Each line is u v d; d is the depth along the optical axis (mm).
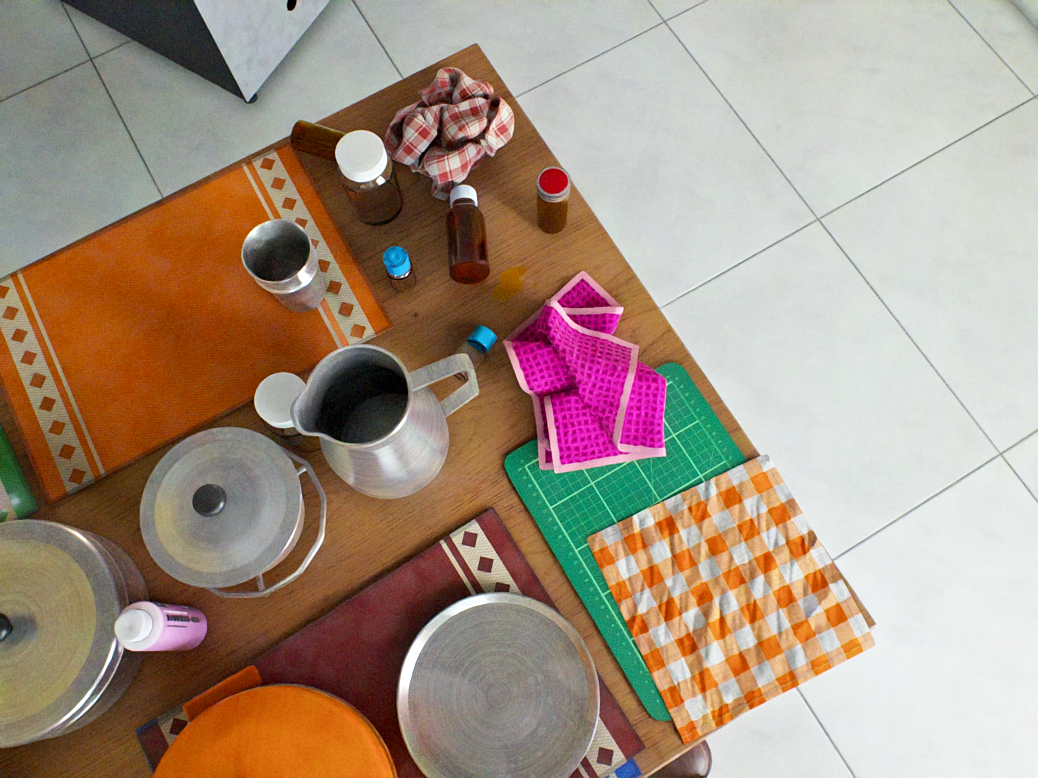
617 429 839
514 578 818
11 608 751
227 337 899
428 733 775
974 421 1642
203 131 1862
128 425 872
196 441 766
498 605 808
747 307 1719
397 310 908
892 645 1522
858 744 1475
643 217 1783
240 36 1716
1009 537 1575
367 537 837
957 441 1630
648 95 1871
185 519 739
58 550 766
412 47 1919
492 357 891
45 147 1856
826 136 1834
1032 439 1629
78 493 855
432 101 958
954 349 1686
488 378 884
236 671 797
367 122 978
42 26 1952
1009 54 1888
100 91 1897
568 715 778
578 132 1846
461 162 919
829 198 1789
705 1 1944
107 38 1939
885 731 1480
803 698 1499
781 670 792
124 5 1756
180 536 736
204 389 883
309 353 893
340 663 798
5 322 909
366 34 1931
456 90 951
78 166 1841
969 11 1924
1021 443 1627
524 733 774
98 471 859
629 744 773
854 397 1660
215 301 912
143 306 912
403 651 800
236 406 877
